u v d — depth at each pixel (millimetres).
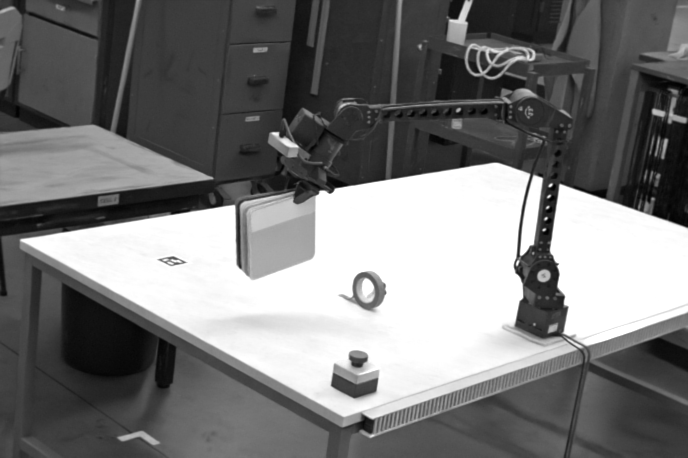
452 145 8025
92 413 4197
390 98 6433
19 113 7341
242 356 2893
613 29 6972
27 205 3790
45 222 3896
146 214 4142
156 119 6420
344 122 2974
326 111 6559
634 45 7052
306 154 2994
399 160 6614
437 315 3265
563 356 3145
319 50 6521
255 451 4094
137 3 6254
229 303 3172
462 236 3882
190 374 4555
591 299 3510
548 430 4488
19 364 3502
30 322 3453
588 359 3177
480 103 2992
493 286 3512
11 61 4686
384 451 4199
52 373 4430
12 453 3899
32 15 7202
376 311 3240
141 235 3548
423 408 2815
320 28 6499
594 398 4782
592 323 3345
